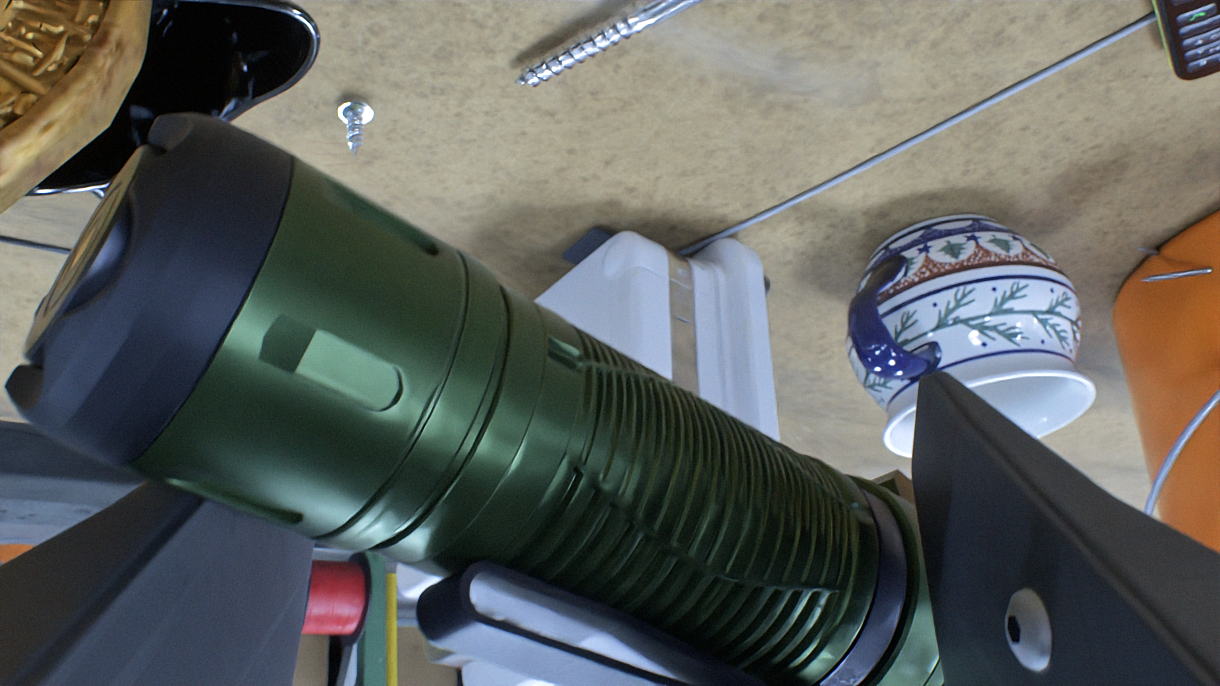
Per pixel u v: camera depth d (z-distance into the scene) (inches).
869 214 17.48
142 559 2.80
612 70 13.65
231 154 2.75
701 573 3.55
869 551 3.99
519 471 3.11
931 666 4.12
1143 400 19.75
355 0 12.10
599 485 3.26
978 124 15.62
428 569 3.31
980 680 3.54
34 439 99.37
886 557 4.05
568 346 3.35
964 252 16.61
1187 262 18.72
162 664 2.87
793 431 25.93
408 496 2.97
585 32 12.68
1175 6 12.87
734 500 3.60
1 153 6.05
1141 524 2.94
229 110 10.04
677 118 14.67
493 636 3.15
